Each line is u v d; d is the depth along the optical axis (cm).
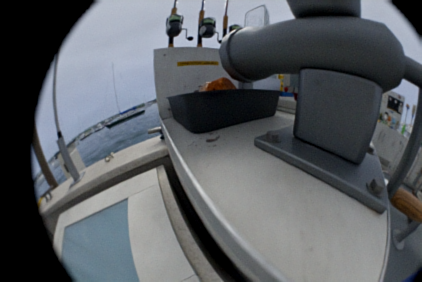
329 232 5.7
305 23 6.7
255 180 10.7
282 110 39.9
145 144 46.4
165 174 37.6
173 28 18.8
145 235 16.2
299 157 11.7
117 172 29.8
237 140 18.2
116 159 34.4
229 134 20.3
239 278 51.6
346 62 6.7
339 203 7.6
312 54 8.8
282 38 9.6
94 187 21.9
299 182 10.2
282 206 8.1
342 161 10.8
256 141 15.7
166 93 32.5
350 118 9.1
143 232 16.6
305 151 12.8
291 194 9.1
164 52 24.8
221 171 11.8
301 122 14.3
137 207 21.8
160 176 36.5
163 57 25.5
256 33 11.7
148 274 9.4
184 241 19.0
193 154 14.7
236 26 30.1
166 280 9.7
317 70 9.9
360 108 7.8
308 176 10.9
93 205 16.0
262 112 28.4
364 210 6.2
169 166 49.3
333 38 5.7
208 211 6.4
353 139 9.5
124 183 28.2
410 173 70.2
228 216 7.5
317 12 5.3
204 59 35.1
